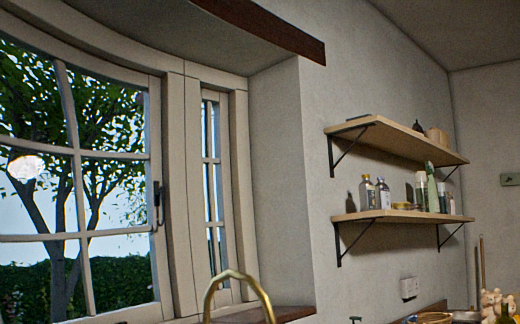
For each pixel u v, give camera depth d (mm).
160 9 877
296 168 1337
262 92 1352
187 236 1226
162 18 908
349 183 1547
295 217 1378
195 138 1210
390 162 1829
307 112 1309
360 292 1638
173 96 1110
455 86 2559
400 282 1929
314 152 1356
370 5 1640
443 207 2062
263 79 1338
